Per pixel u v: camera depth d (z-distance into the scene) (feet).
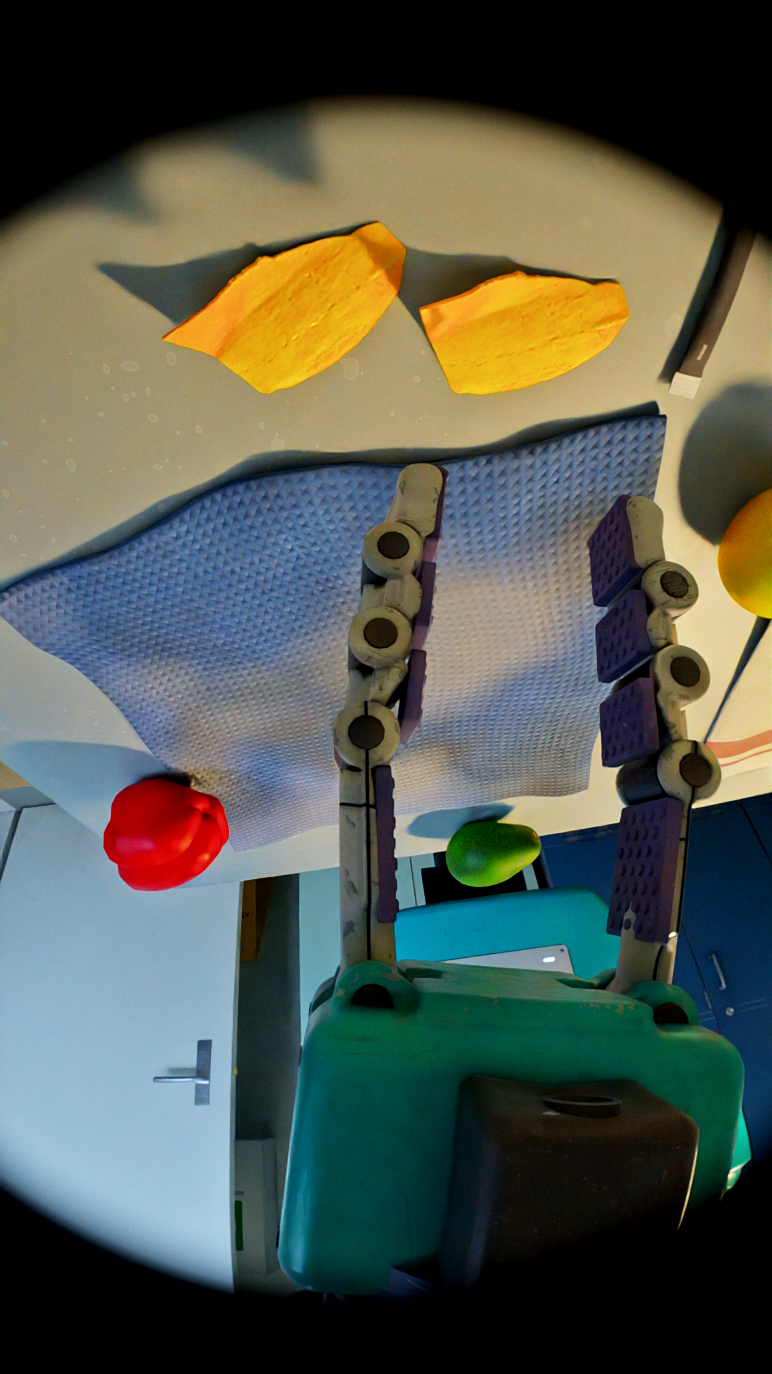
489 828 1.544
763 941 5.142
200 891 5.916
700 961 5.176
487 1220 0.195
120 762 1.232
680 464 0.750
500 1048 0.282
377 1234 0.243
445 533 0.806
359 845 0.367
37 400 0.609
